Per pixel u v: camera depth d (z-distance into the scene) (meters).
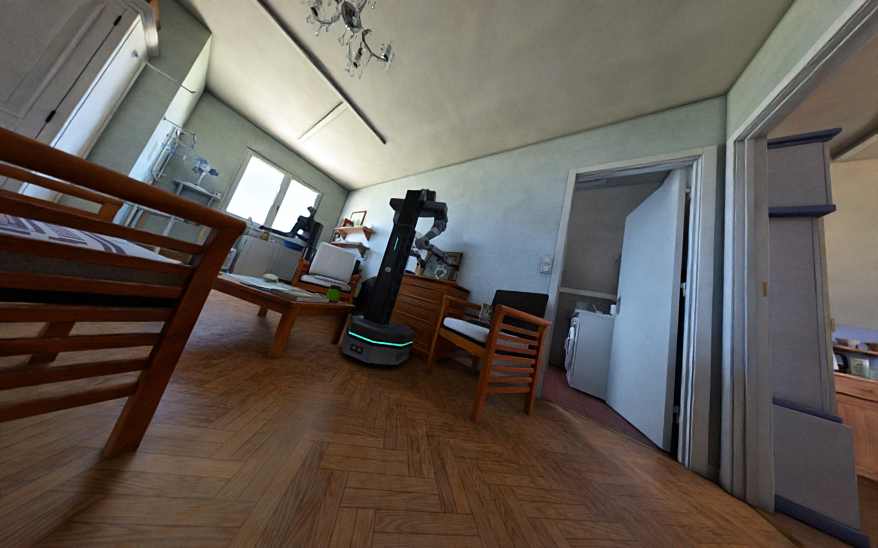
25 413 0.321
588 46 1.271
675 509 0.686
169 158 2.352
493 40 1.362
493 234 2.007
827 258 1.748
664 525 0.605
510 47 1.374
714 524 0.666
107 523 0.314
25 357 0.584
